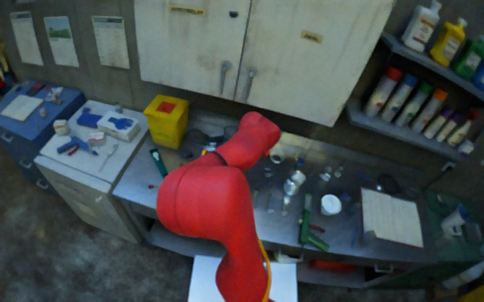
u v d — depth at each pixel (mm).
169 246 1430
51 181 1096
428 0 596
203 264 794
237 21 640
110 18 936
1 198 1477
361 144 1180
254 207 976
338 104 768
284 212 964
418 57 607
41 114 1107
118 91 1280
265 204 993
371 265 975
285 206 1000
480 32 568
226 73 782
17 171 1717
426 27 585
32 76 1338
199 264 791
